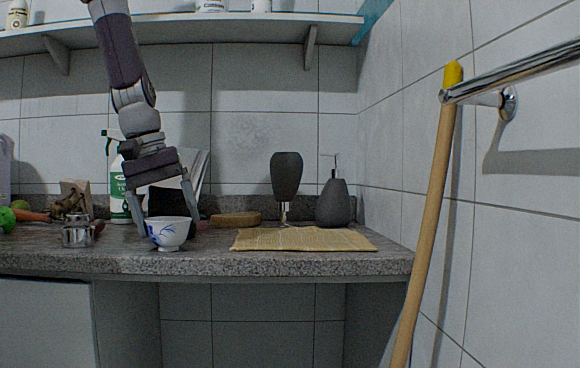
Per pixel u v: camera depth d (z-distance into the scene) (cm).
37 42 106.7
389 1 88.0
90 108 119.6
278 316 126.8
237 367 127.4
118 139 107.0
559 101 35.6
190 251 73.5
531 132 40.8
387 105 93.1
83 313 70.1
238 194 121.8
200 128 121.6
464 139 56.9
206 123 121.6
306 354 128.1
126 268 67.7
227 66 120.6
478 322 51.7
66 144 120.0
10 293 69.2
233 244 77.2
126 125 68.5
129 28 66.6
